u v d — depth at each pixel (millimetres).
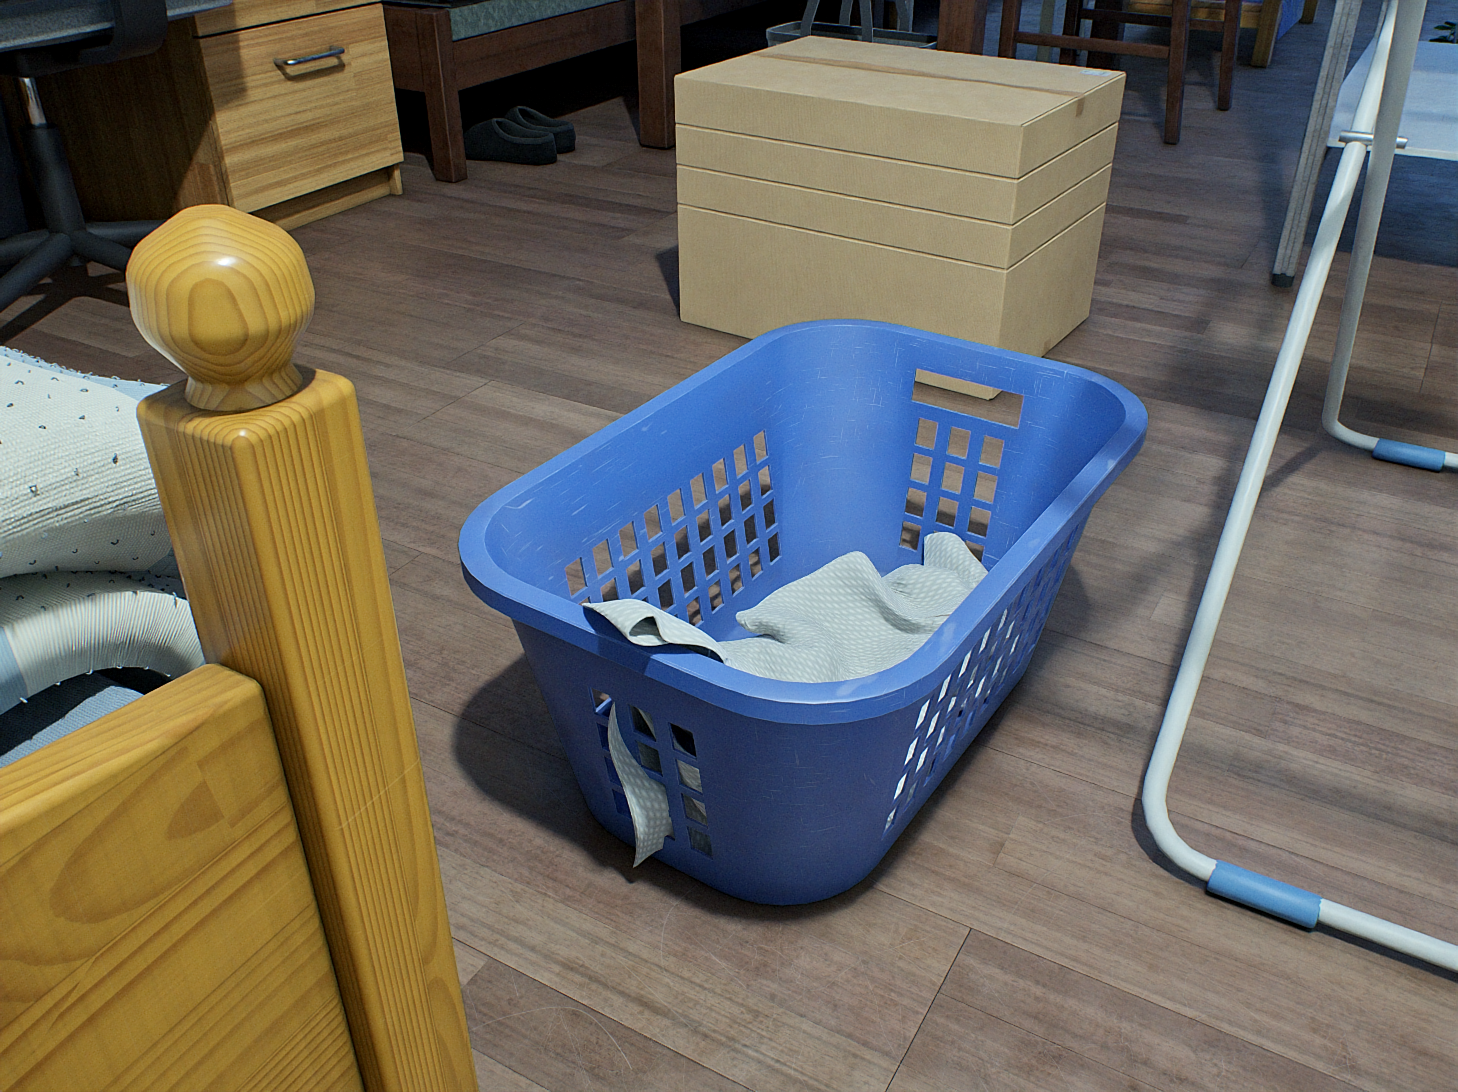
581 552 999
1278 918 906
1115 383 1094
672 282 2030
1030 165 1515
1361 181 2510
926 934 895
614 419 1604
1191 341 1815
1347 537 1353
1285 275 1990
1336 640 1193
